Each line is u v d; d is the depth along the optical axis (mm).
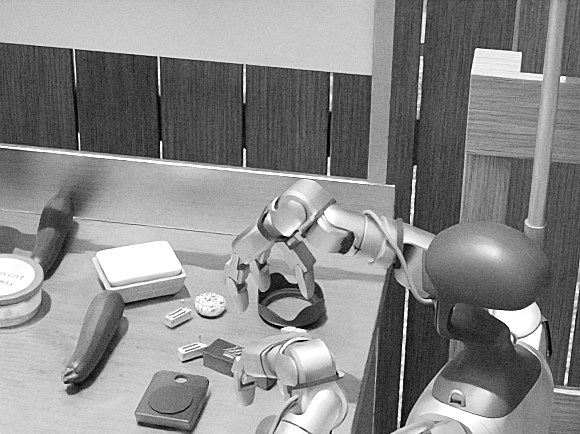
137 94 2710
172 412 2170
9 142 2804
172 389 2213
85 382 2265
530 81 2314
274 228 2137
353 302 2445
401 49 2582
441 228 2738
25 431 2169
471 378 1868
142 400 2195
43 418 2194
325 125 2679
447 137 2650
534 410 1904
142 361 2309
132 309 2422
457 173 2680
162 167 2567
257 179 2547
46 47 2697
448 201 2710
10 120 2781
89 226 2626
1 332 2366
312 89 2650
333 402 1819
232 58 2456
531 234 2383
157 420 2170
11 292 2365
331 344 2350
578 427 2603
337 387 1831
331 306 2435
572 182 2649
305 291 2181
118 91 2714
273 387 2260
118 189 2603
